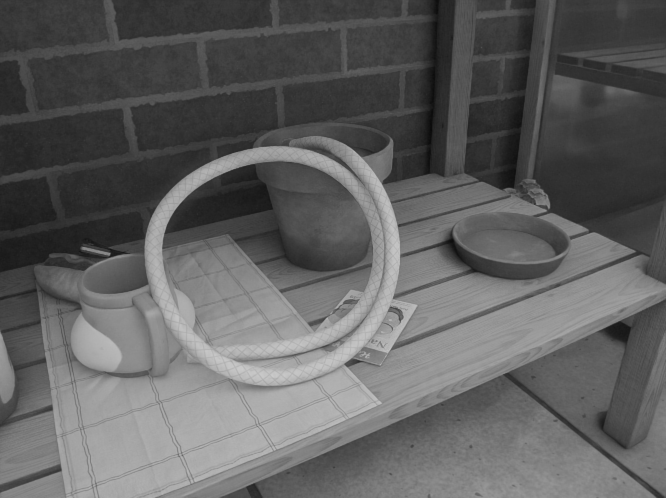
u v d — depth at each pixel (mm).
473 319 624
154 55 743
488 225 787
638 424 754
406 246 765
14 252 755
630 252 736
